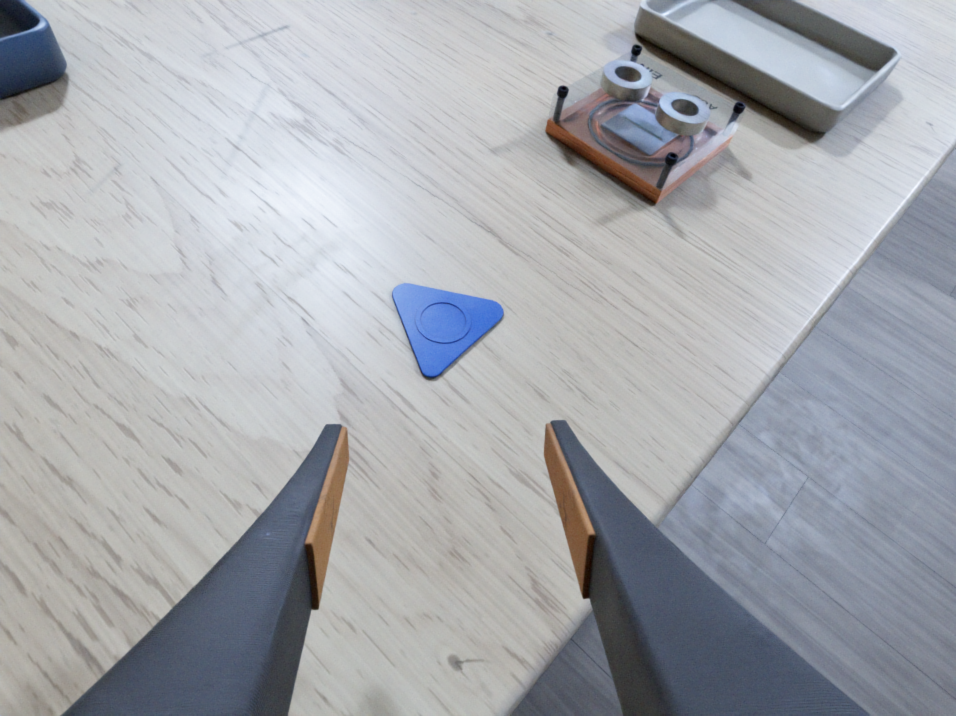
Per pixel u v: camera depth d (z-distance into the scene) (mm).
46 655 144
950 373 1444
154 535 162
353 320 209
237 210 232
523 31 331
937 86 352
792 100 304
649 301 231
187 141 250
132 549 159
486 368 205
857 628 1078
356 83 286
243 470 175
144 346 194
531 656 157
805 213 272
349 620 156
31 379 183
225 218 229
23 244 211
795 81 330
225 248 220
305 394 191
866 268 1618
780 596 1094
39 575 153
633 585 88
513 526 175
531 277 230
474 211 247
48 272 205
